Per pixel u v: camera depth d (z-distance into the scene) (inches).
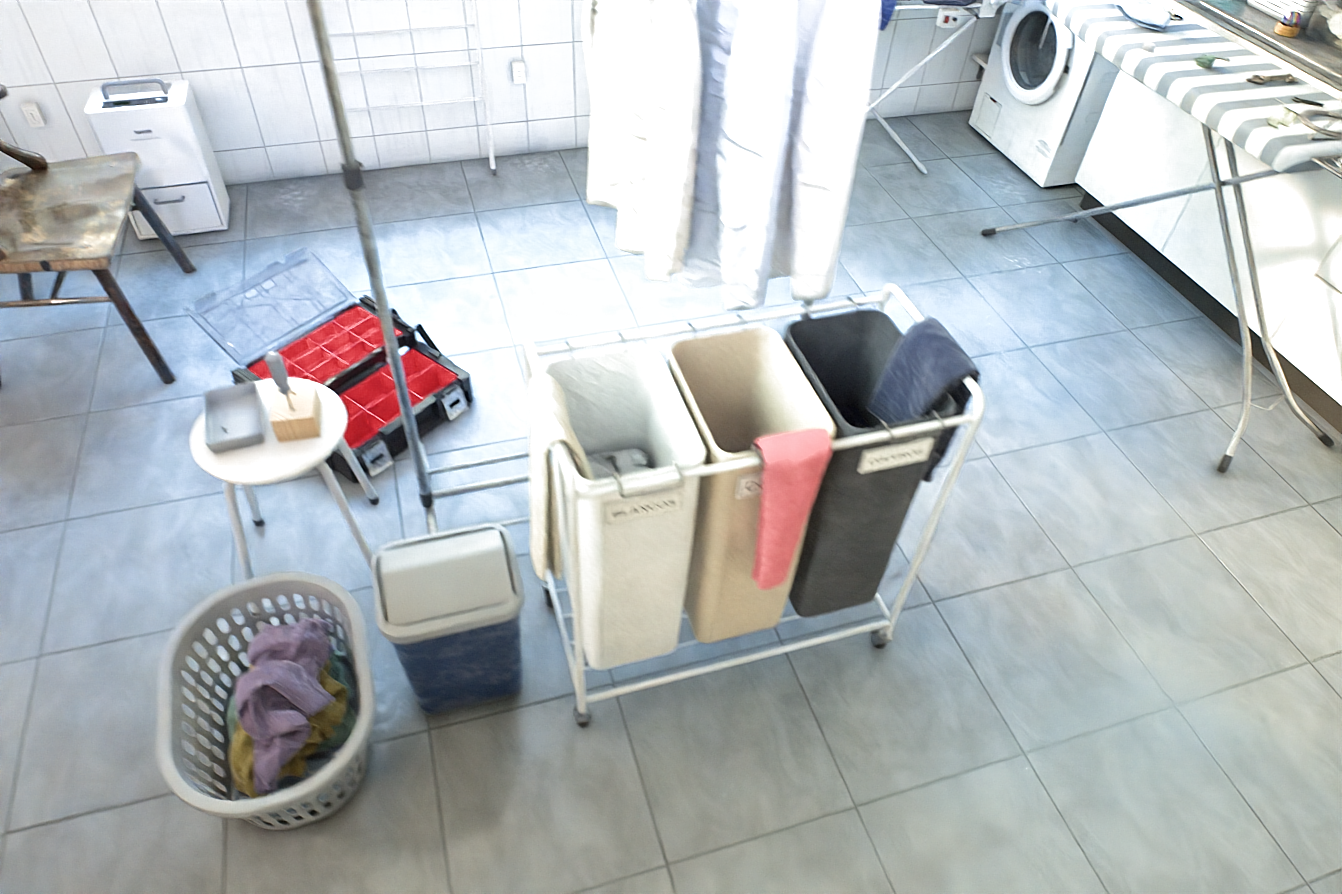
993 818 71.52
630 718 76.13
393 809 69.68
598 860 67.79
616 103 66.57
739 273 64.40
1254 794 73.91
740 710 77.16
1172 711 79.05
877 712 77.66
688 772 73.03
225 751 71.02
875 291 122.10
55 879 64.67
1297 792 74.19
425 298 115.99
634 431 69.56
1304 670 82.69
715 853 68.57
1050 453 101.47
